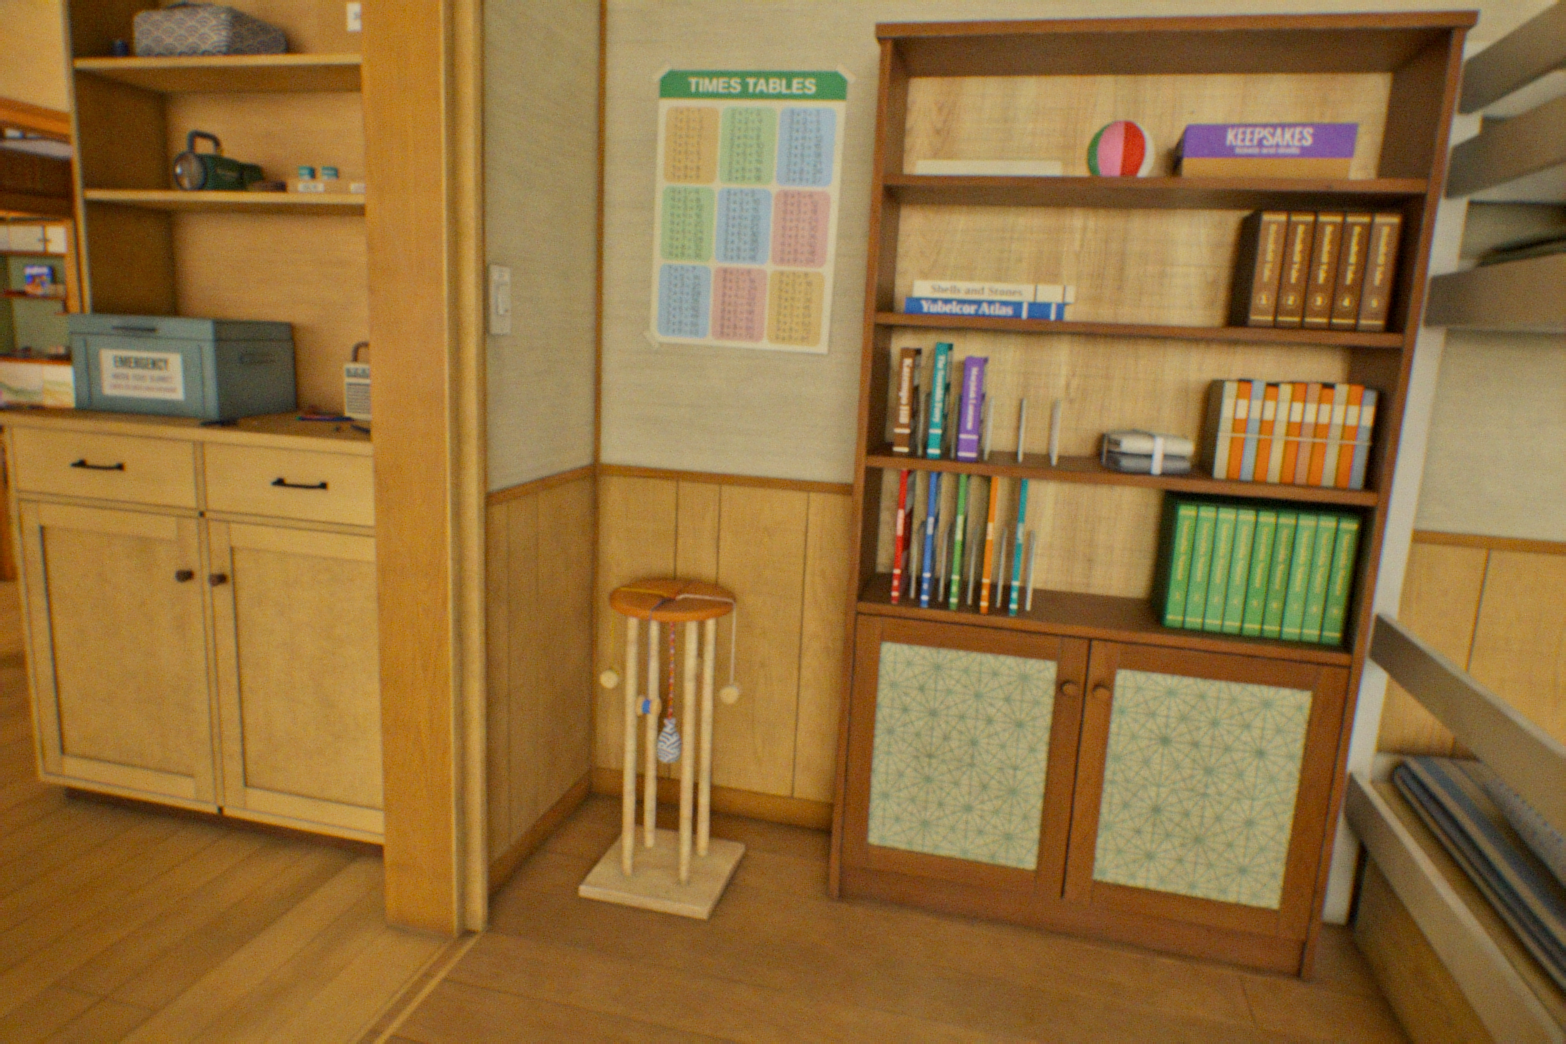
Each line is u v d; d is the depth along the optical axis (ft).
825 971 6.114
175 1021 5.422
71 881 6.675
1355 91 6.139
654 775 7.224
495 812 6.698
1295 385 5.838
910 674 6.527
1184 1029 5.741
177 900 6.521
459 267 5.595
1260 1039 5.686
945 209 6.830
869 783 6.703
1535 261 4.808
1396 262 5.725
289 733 7.002
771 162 7.093
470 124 5.436
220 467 6.728
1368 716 6.585
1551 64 4.833
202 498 6.807
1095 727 6.277
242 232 8.135
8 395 34.447
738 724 7.896
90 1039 5.257
